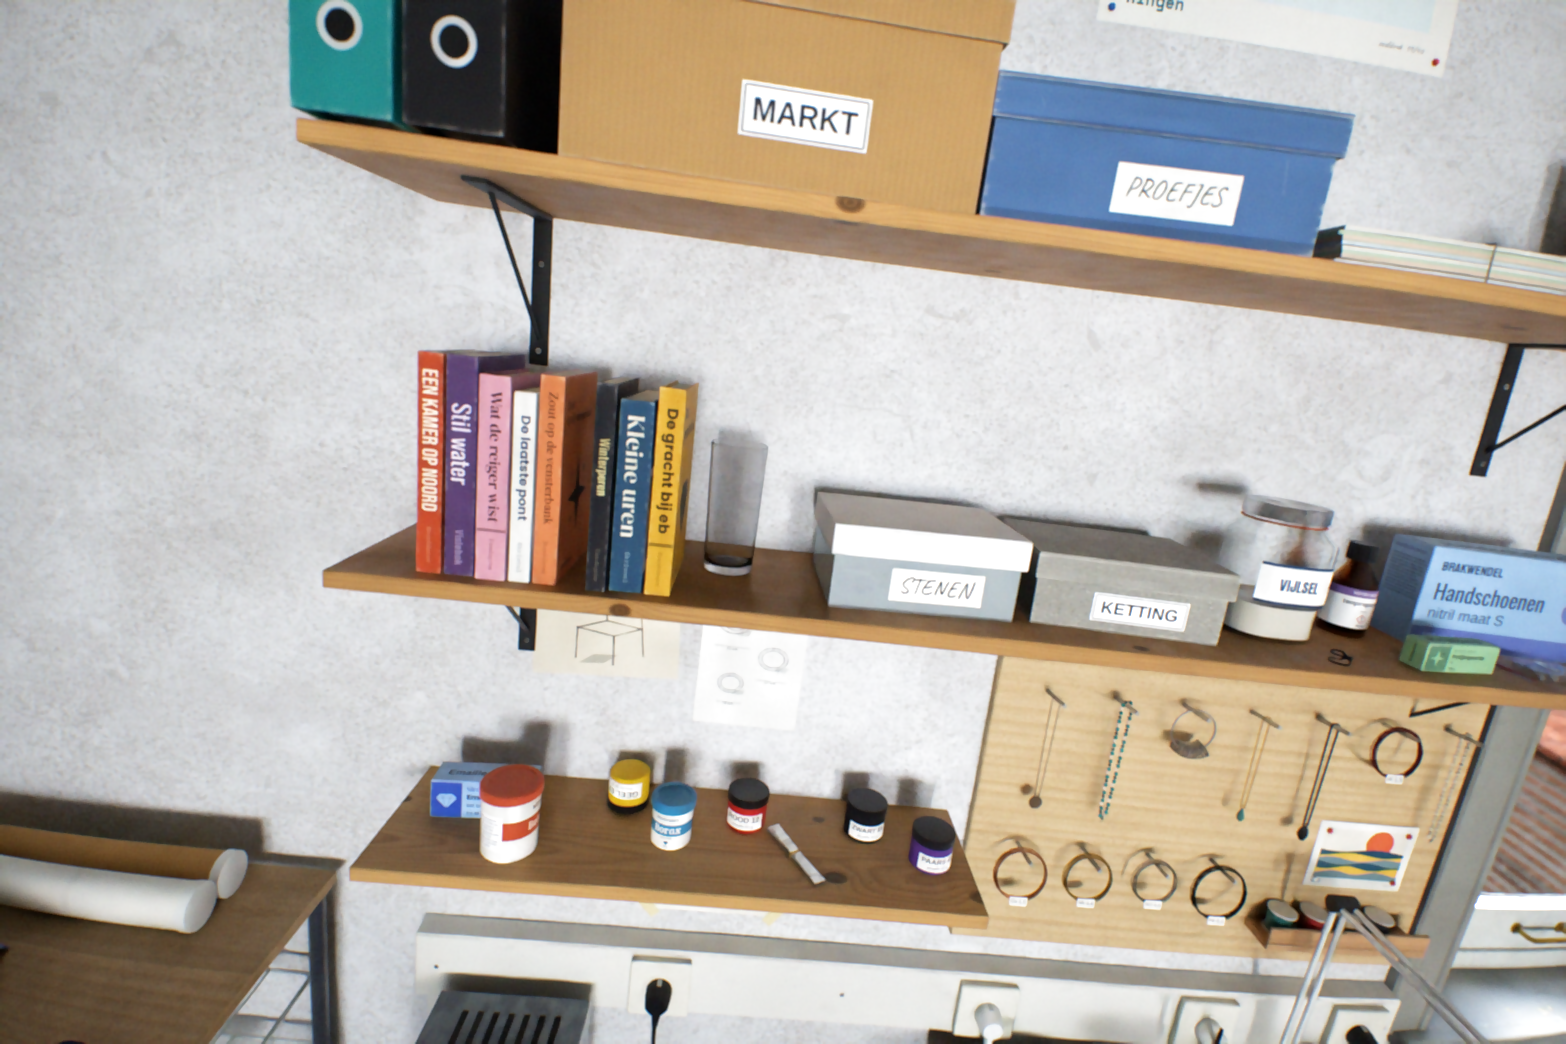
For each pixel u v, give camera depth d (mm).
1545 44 851
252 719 982
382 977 1076
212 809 1008
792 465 931
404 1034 1099
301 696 977
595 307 881
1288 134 640
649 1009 1004
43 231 844
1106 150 649
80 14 796
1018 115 640
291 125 829
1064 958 1108
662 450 703
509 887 822
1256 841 1056
